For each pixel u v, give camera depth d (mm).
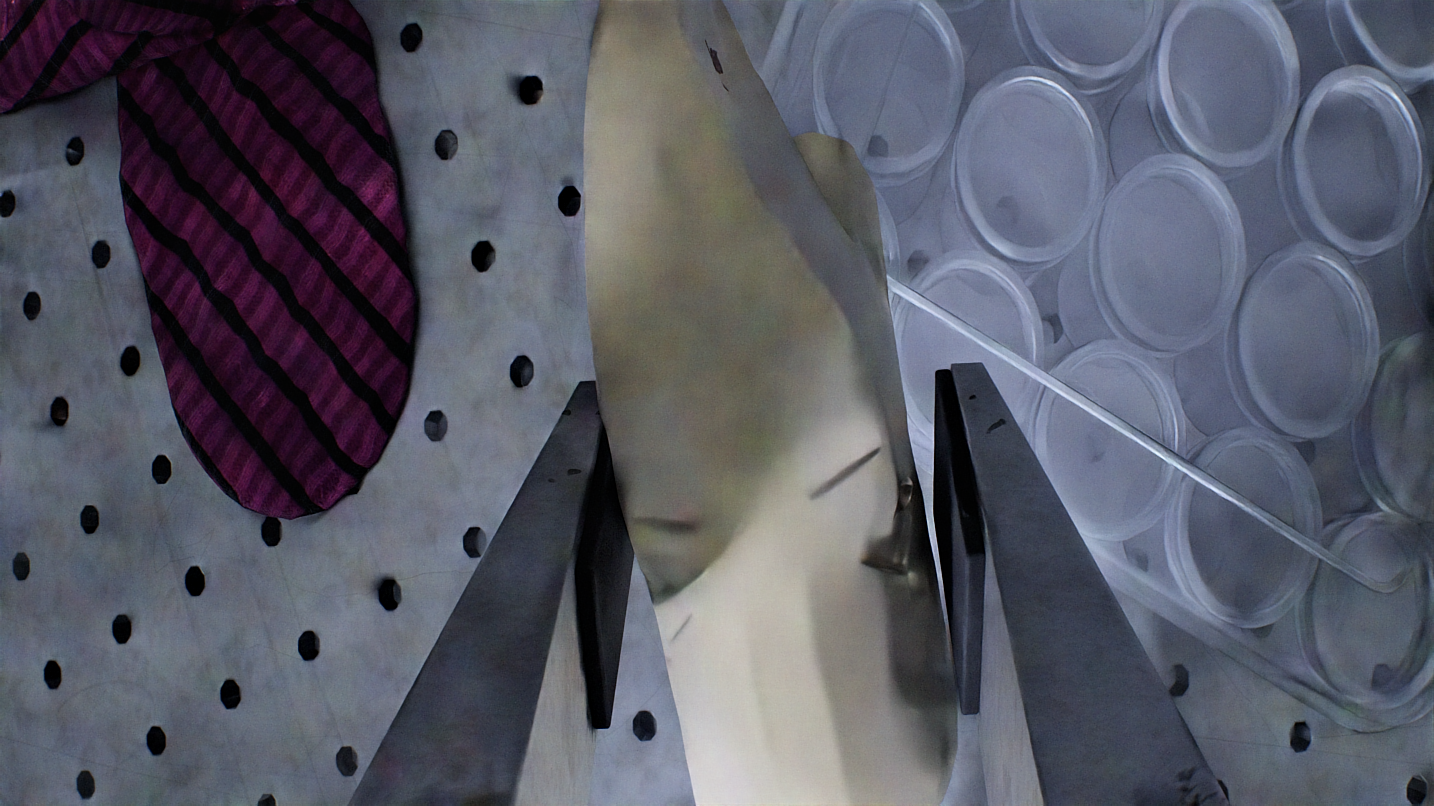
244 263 320
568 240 323
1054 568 122
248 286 320
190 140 319
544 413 320
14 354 328
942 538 152
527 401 321
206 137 318
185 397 319
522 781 104
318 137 315
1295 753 306
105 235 329
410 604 319
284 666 319
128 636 329
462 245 324
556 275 322
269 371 319
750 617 135
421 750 106
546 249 323
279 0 312
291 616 320
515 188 324
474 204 324
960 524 133
